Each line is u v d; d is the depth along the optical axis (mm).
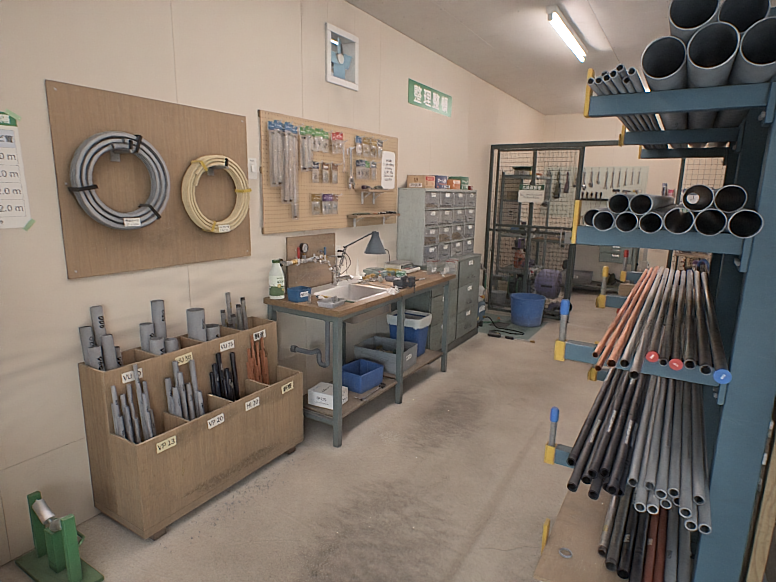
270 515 2272
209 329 2553
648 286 2219
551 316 5876
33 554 1976
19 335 1893
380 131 3862
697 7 1089
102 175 2070
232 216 2629
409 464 2722
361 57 3533
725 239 1172
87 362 2077
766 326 1150
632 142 1952
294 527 2195
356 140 3516
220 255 2652
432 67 4460
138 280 2283
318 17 3099
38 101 1851
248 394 2663
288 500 2385
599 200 7619
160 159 2195
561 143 5483
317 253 3328
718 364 1180
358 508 2335
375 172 3830
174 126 2325
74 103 1943
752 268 1146
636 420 1623
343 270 3667
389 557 2026
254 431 2502
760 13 1063
